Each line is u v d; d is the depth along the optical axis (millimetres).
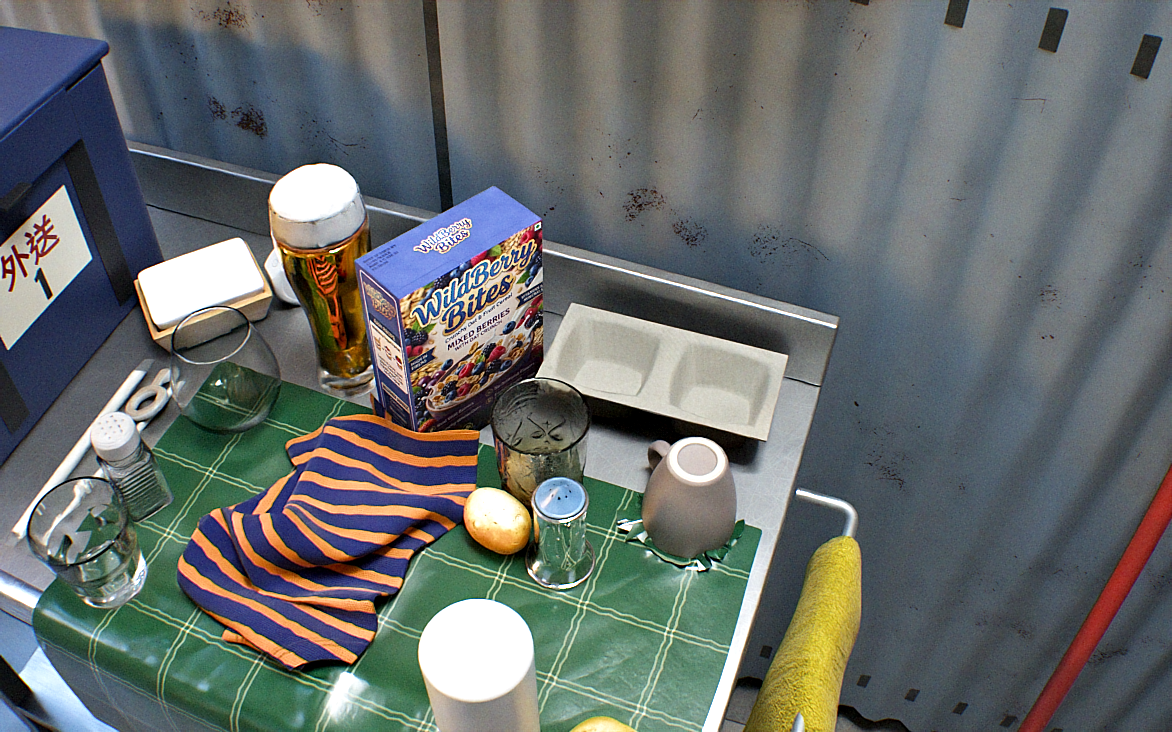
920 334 963
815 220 931
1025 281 876
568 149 973
